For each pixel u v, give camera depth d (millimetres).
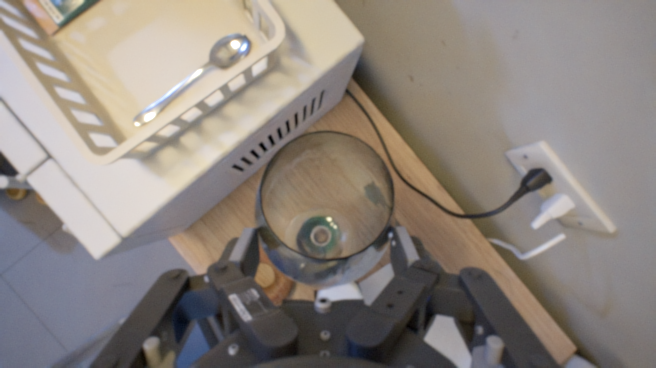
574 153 369
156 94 361
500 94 400
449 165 653
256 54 301
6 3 335
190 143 366
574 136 352
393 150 641
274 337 111
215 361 114
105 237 361
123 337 122
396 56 534
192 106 299
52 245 1433
